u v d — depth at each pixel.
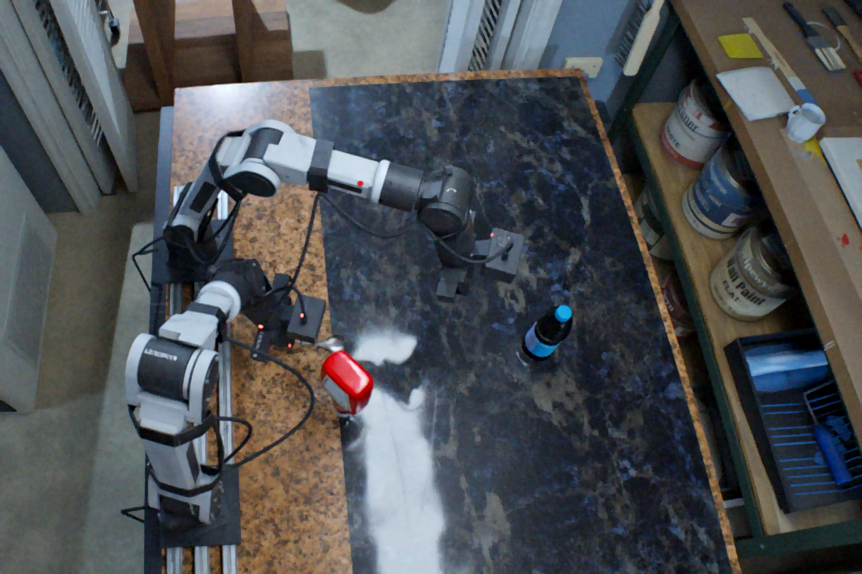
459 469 1.077
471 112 1.458
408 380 1.157
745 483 1.263
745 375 1.308
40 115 1.741
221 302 0.858
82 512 1.704
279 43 2.441
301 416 1.128
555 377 1.153
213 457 1.094
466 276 0.972
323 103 1.475
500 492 1.055
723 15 1.368
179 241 1.145
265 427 1.119
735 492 1.554
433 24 2.607
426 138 1.423
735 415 1.314
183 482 0.827
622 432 1.098
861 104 1.239
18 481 1.743
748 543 1.235
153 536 1.031
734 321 1.423
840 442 1.227
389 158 1.397
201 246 1.192
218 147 0.933
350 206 1.339
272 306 1.025
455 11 1.854
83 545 1.659
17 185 1.792
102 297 2.027
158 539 1.029
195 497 0.876
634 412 1.115
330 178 0.879
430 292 1.242
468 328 1.204
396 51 2.531
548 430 1.105
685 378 1.143
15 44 1.525
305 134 1.432
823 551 1.587
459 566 0.998
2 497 1.719
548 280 1.250
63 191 2.077
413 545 1.017
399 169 0.865
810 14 1.380
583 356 1.171
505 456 1.085
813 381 1.337
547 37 1.575
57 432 1.815
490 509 1.042
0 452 1.783
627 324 1.200
